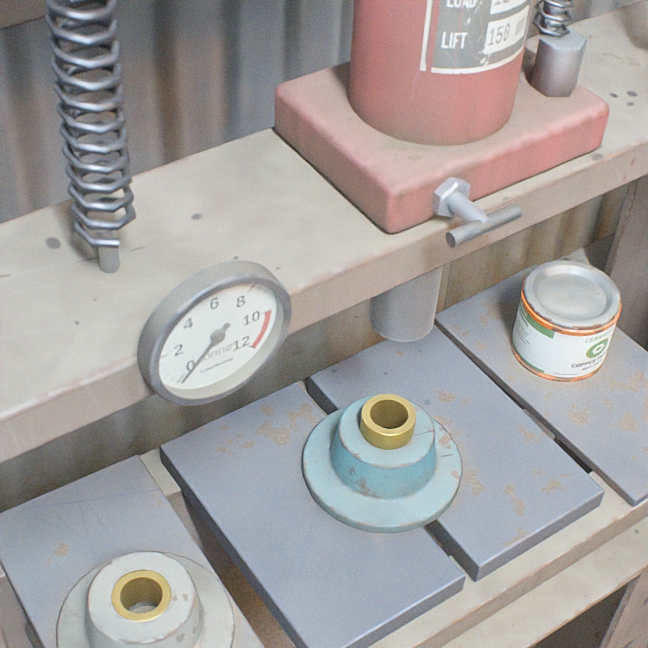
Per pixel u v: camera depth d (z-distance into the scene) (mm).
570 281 904
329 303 555
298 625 729
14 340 503
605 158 621
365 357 901
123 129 488
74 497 808
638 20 730
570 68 589
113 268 534
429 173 551
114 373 496
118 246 513
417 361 900
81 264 540
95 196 577
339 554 769
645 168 652
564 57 584
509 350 930
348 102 590
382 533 783
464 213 551
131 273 537
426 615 763
